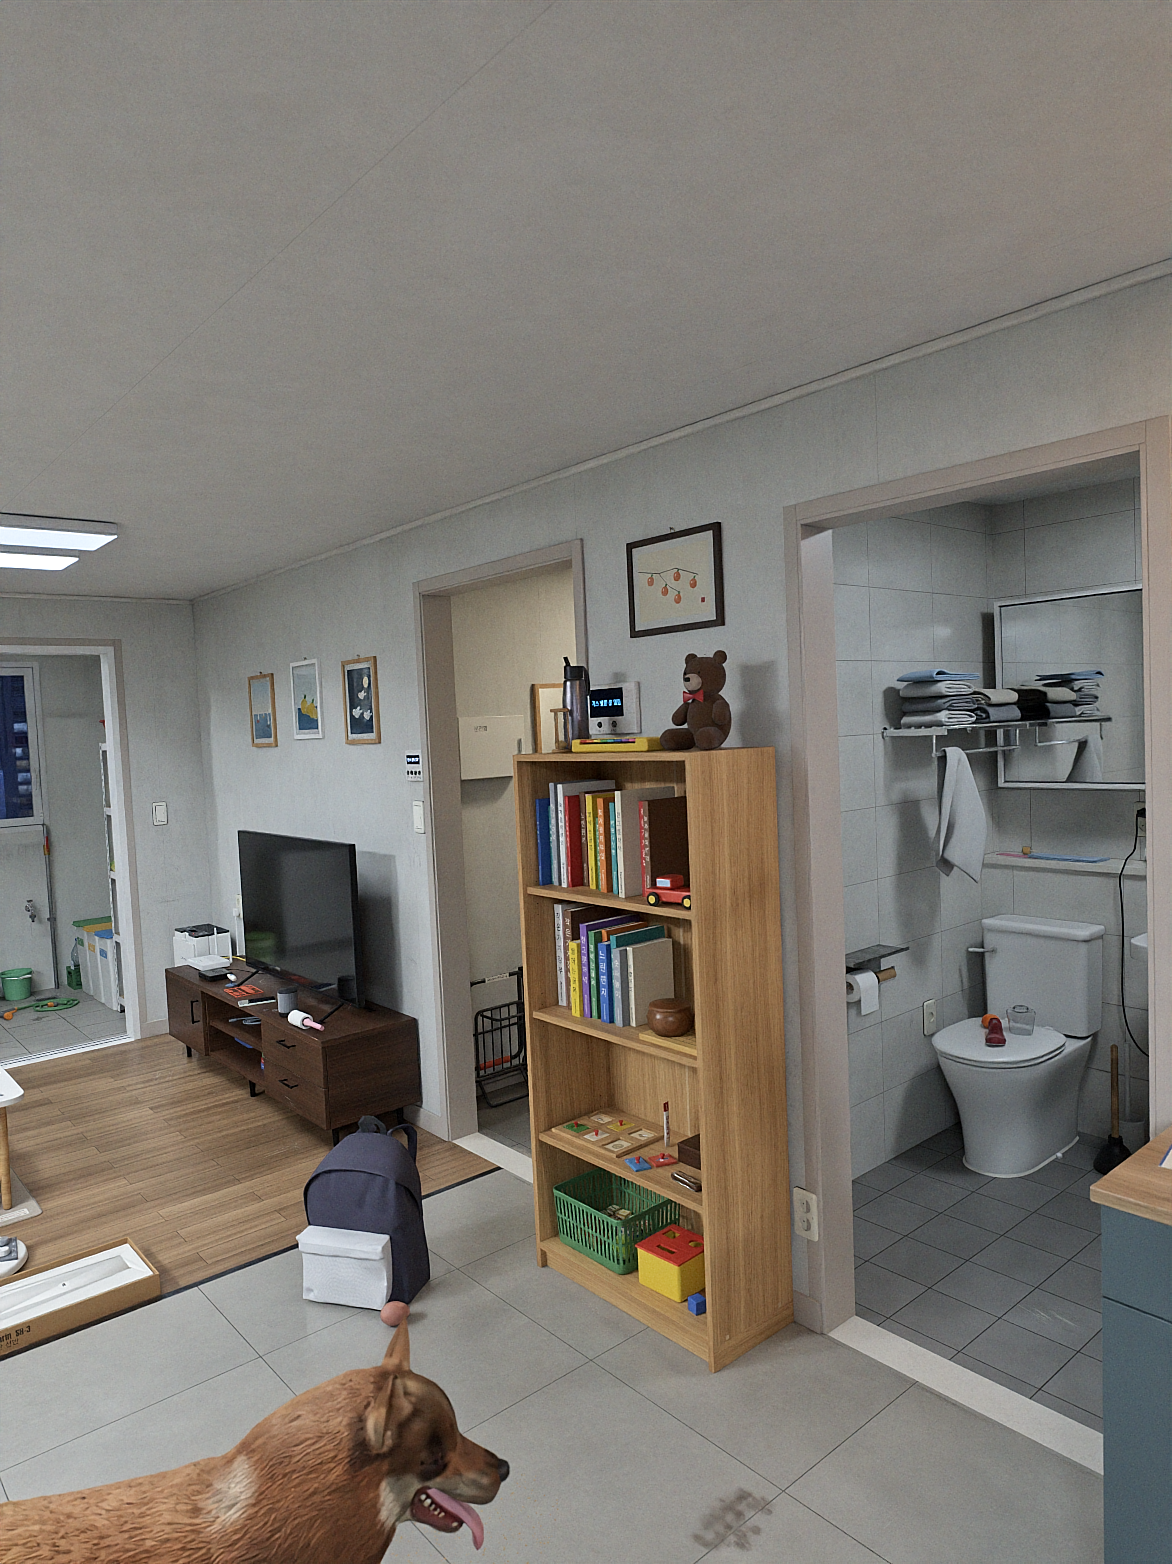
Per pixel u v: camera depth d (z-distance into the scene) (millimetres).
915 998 3664
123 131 1290
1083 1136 3683
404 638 3915
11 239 1550
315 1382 2474
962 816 3406
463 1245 3108
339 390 2307
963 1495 2022
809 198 1540
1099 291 1889
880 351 2211
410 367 2182
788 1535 1943
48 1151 3970
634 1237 2764
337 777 4421
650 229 1616
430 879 3867
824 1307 2572
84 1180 3690
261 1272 3000
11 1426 2354
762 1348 2531
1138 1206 1567
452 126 1315
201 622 5523
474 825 4369
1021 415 2039
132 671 5408
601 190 1491
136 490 3126
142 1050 5238
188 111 1256
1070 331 1955
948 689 3394
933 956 3739
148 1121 4245
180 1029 4971
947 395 2157
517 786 2885
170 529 3720
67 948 6750
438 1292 2852
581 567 3081
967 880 3889
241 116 1272
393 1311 2682
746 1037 2502
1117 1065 3379
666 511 2809
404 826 4012
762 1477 2097
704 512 2703
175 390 2255
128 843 5401
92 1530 1348
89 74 1176
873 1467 2110
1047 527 3813
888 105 1309
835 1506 2010
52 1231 3307
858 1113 3444
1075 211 1614
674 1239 2726
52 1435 2318
